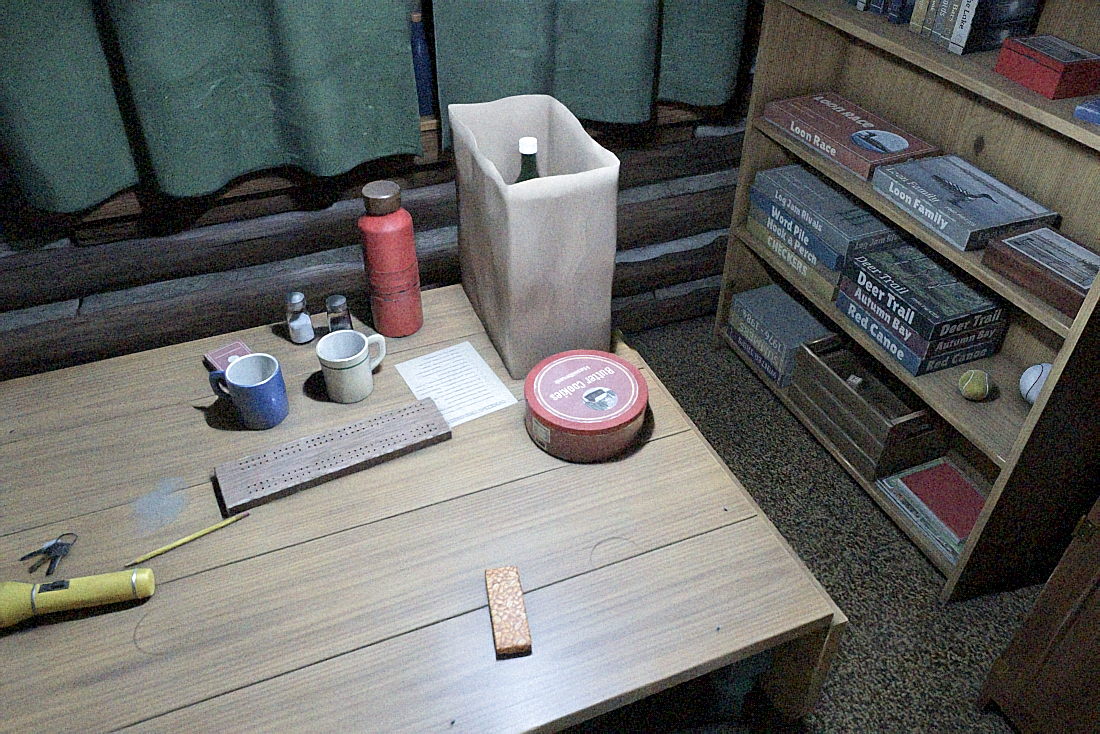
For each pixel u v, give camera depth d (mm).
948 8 1650
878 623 1911
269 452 1250
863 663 1832
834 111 2121
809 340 2261
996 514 1761
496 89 1878
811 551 2070
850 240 2007
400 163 2018
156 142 1658
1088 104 1397
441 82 1811
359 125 1823
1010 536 1858
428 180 2132
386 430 1287
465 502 1200
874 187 1885
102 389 1391
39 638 1027
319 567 1111
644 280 2596
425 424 1297
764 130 2175
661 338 2746
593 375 1312
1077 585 1418
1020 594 1973
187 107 1630
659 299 2691
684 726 1720
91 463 1259
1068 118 1399
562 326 1381
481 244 1408
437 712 954
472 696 970
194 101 1635
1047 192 1746
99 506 1193
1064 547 1971
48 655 1009
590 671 995
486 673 992
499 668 997
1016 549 1914
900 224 1800
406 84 1784
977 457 2103
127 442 1294
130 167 1755
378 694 971
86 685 979
